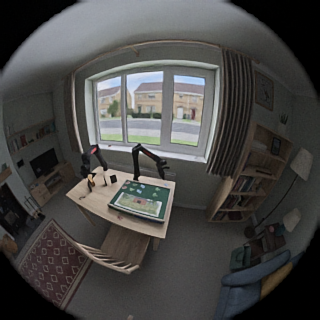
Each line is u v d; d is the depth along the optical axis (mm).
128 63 802
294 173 410
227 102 587
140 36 483
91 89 1186
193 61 654
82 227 1108
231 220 1165
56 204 1323
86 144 1557
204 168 1203
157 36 489
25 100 587
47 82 769
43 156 1312
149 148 1481
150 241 1037
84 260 655
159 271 704
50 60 315
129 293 393
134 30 372
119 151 1432
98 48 559
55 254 514
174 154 1341
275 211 623
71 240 846
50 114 1381
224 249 827
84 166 717
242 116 596
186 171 1294
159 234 604
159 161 1042
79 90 1086
